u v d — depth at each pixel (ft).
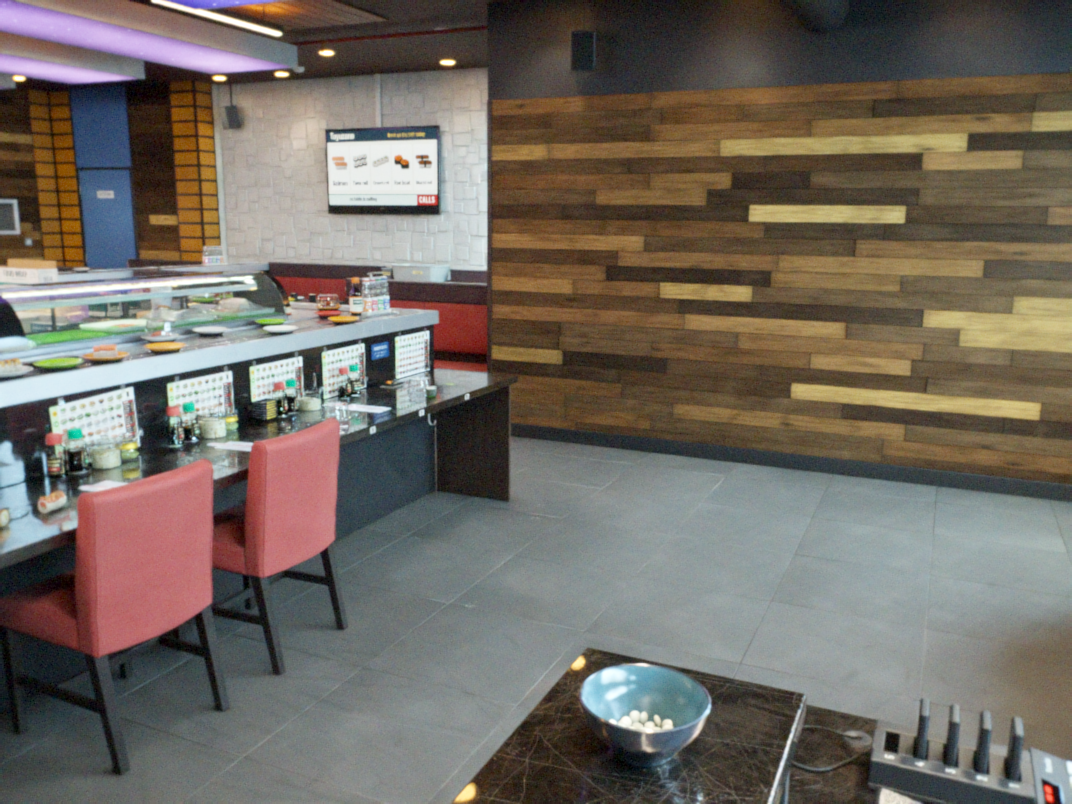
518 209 20.672
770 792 2.458
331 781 8.374
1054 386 16.852
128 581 8.304
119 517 8.087
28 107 34.363
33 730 9.149
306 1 19.887
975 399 17.451
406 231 30.853
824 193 17.913
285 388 13.048
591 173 19.803
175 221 33.593
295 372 13.218
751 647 11.100
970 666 10.683
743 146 18.388
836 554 14.236
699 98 18.561
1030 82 16.146
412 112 29.918
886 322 17.868
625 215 19.657
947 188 16.987
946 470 17.891
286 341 12.926
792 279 18.465
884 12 16.891
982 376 17.325
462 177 29.542
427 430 16.877
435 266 28.991
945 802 4.142
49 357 10.321
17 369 9.428
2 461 9.219
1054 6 15.790
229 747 8.892
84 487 9.249
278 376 12.887
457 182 29.722
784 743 2.690
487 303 21.409
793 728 2.773
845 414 18.508
